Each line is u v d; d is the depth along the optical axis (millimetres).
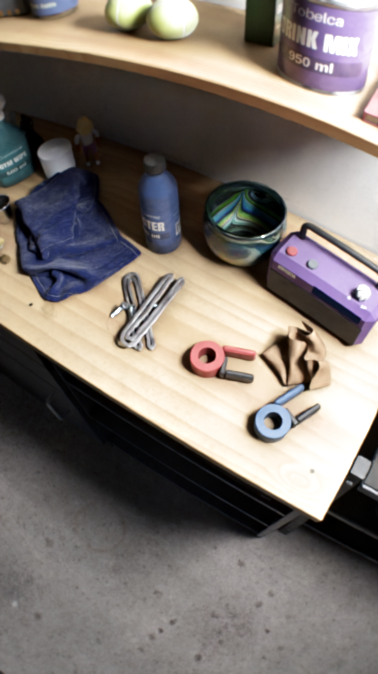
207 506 1536
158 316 799
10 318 822
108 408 1041
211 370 741
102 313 822
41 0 540
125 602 1393
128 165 986
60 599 1393
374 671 1241
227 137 846
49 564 1447
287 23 402
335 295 714
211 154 910
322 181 807
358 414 732
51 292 826
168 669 1285
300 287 755
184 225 904
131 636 1339
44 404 1703
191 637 1337
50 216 864
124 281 842
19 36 558
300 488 684
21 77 983
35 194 917
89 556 1463
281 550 1462
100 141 950
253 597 1395
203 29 532
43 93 1003
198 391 756
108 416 1304
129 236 896
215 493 1207
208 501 1449
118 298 834
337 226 879
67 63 871
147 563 1453
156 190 729
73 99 973
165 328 806
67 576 1430
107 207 931
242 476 696
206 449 714
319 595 1386
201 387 759
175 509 1533
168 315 817
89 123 884
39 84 978
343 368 767
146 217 788
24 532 1495
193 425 731
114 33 535
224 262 864
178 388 759
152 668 1286
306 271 729
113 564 1451
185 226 903
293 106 441
